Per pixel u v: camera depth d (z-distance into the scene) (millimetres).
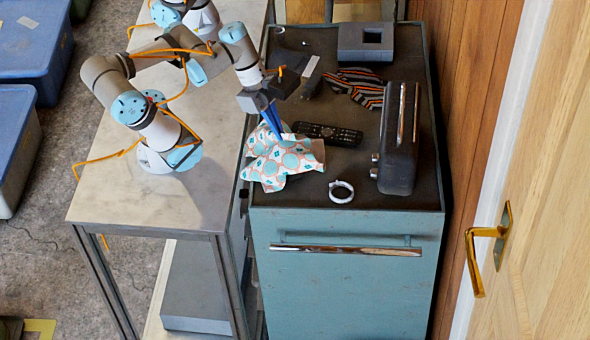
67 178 3228
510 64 1098
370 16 3097
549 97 954
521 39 1033
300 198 1809
